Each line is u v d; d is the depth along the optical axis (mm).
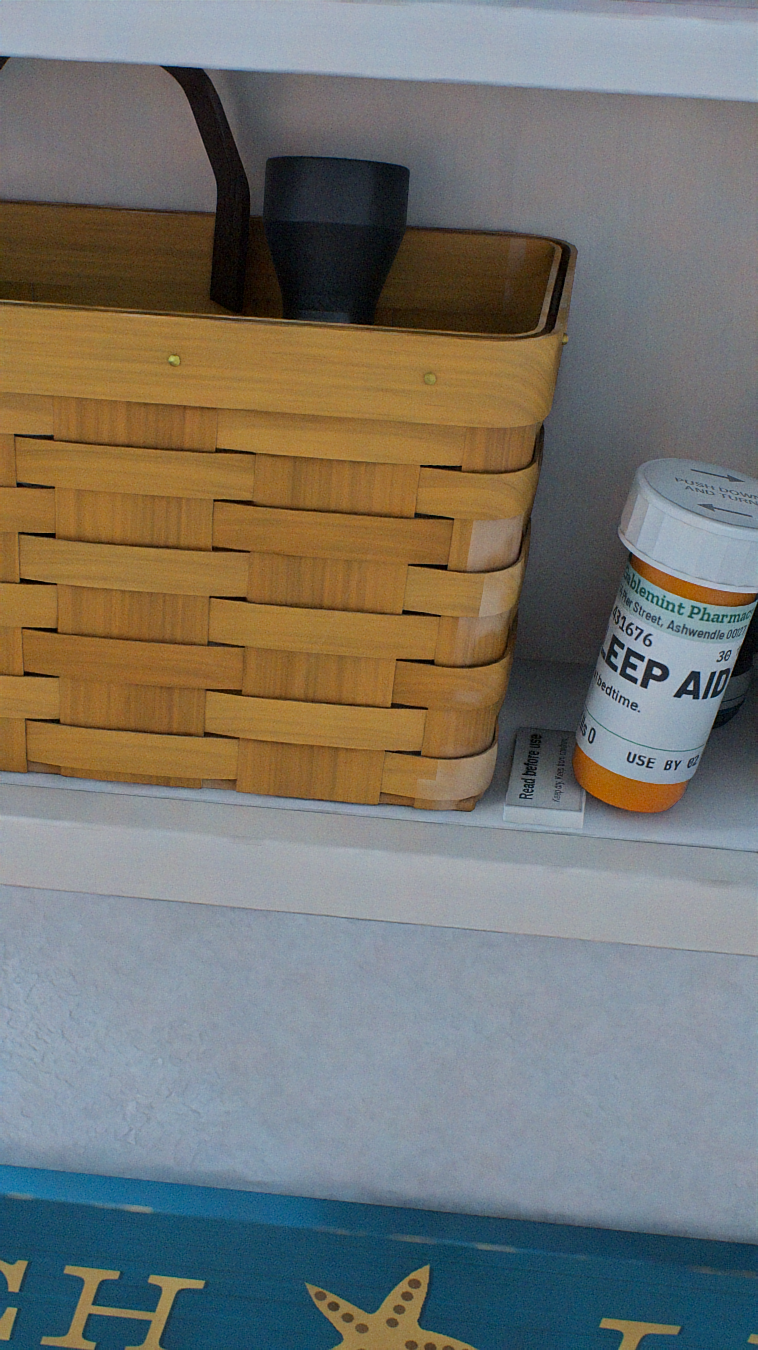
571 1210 800
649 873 600
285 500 591
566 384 678
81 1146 814
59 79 661
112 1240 797
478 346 564
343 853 607
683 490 593
